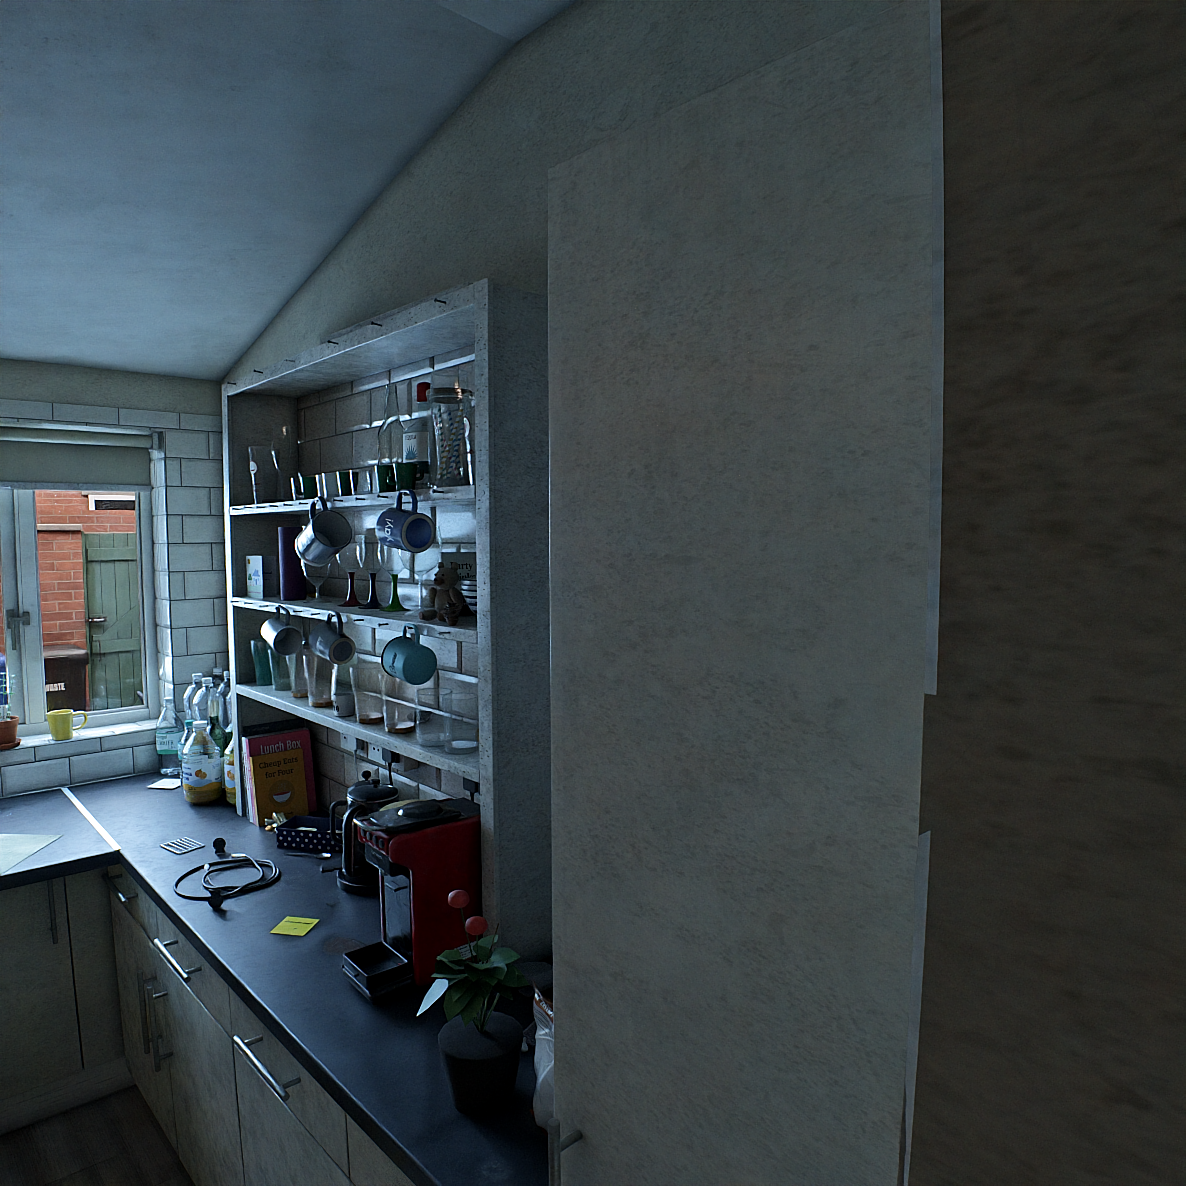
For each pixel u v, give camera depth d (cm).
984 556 18.6
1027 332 17.6
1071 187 16.7
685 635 67.9
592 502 75.1
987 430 18.3
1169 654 15.9
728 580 64.5
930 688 19.6
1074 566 17.2
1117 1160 16.8
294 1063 135.4
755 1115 65.0
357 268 214.7
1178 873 15.9
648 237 68.5
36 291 214.0
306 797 238.3
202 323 249.1
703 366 65.1
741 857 64.9
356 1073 121.1
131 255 208.0
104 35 141.2
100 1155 215.7
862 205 54.4
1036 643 17.8
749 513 62.7
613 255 71.5
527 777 151.2
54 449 259.2
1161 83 15.3
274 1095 143.7
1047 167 17.0
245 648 235.6
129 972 219.3
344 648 180.7
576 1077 81.2
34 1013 220.8
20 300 216.3
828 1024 59.7
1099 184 16.3
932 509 19.4
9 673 264.0
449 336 169.9
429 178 188.3
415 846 141.5
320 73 161.7
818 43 55.9
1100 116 16.2
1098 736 17.0
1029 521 17.8
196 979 173.0
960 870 19.3
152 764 280.3
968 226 18.3
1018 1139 18.4
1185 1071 15.9
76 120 159.5
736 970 65.8
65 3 132.8
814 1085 60.8
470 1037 114.0
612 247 71.6
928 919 19.9
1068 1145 17.6
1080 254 16.7
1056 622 17.5
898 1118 55.8
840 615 57.5
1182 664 15.8
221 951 157.6
